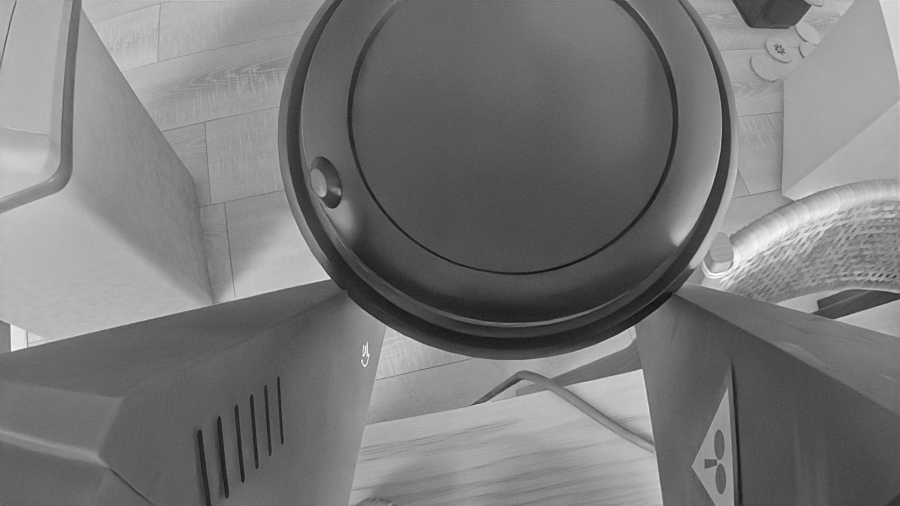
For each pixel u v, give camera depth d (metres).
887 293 0.643
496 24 0.085
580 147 0.085
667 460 0.092
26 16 0.554
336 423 0.091
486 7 0.084
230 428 0.055
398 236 0.084
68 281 0.800
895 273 0.573
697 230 0.094
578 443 0.388
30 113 0.532
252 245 1.206
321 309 0.083
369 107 0.086
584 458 0.385
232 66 1.355
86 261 0.764
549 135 0.085
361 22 0.083
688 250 0.094
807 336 0.058
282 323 0.069
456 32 0.085
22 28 0.545
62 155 0.570
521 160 0.085
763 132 1.435
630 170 0.085
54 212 0.619
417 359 1.157
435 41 0.085
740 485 0.060
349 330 0.098
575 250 0.086
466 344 0.096
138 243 0.793
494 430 0.387
